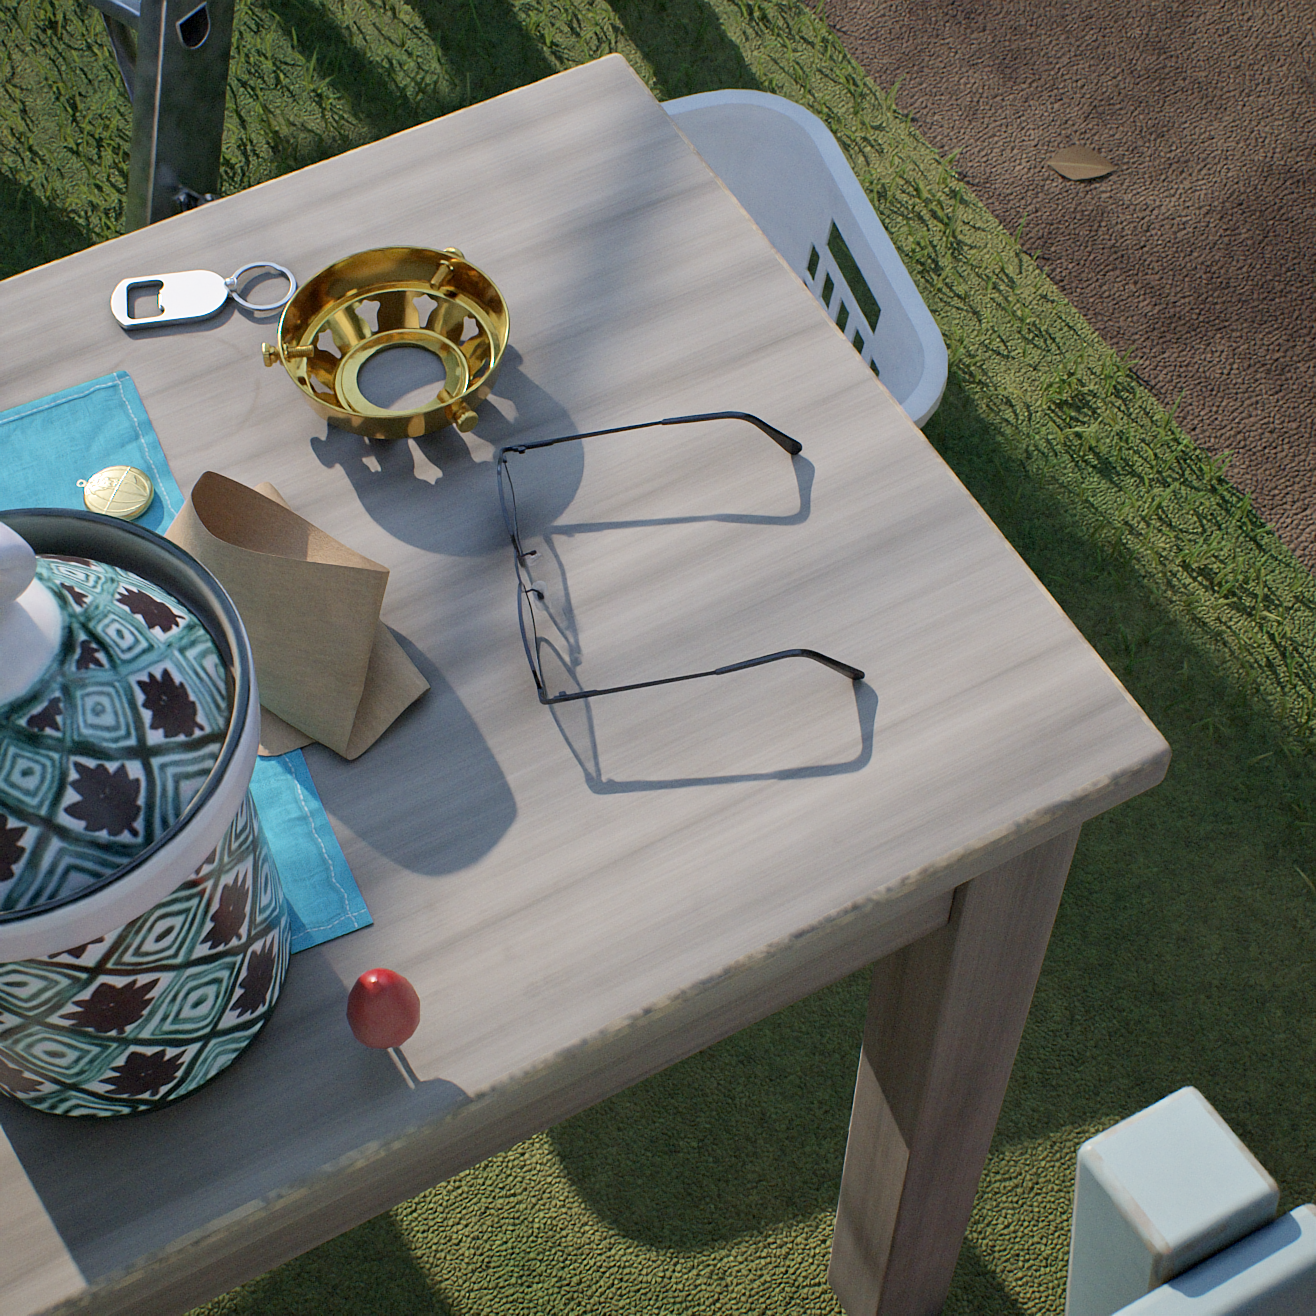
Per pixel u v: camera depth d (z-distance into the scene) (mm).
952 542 969
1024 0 2310
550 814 893
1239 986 1654
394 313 1045
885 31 2286
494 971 853
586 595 956
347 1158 811
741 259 1071
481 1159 939
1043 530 1906
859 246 1750
